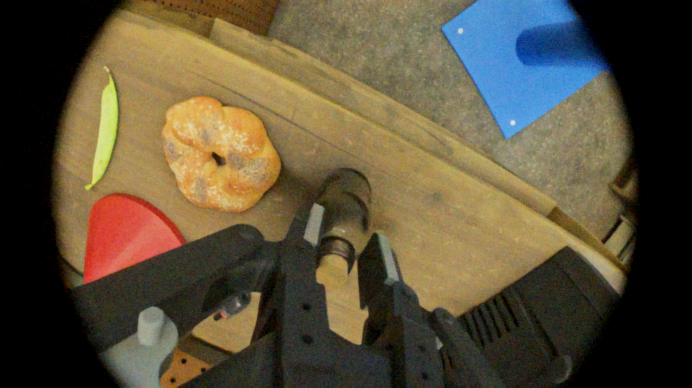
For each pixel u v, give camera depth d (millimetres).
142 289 50
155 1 400
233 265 73
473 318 247
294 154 198
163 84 182
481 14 843
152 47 171
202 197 188
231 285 84
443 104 1002
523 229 208
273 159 181
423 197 204
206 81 179
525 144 1034
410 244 223
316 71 536
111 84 179
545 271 212
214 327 299
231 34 515
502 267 226
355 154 194
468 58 911
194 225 235
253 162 178
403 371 61
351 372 60
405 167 195
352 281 246
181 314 61
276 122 188
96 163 209
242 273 83
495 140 1040
